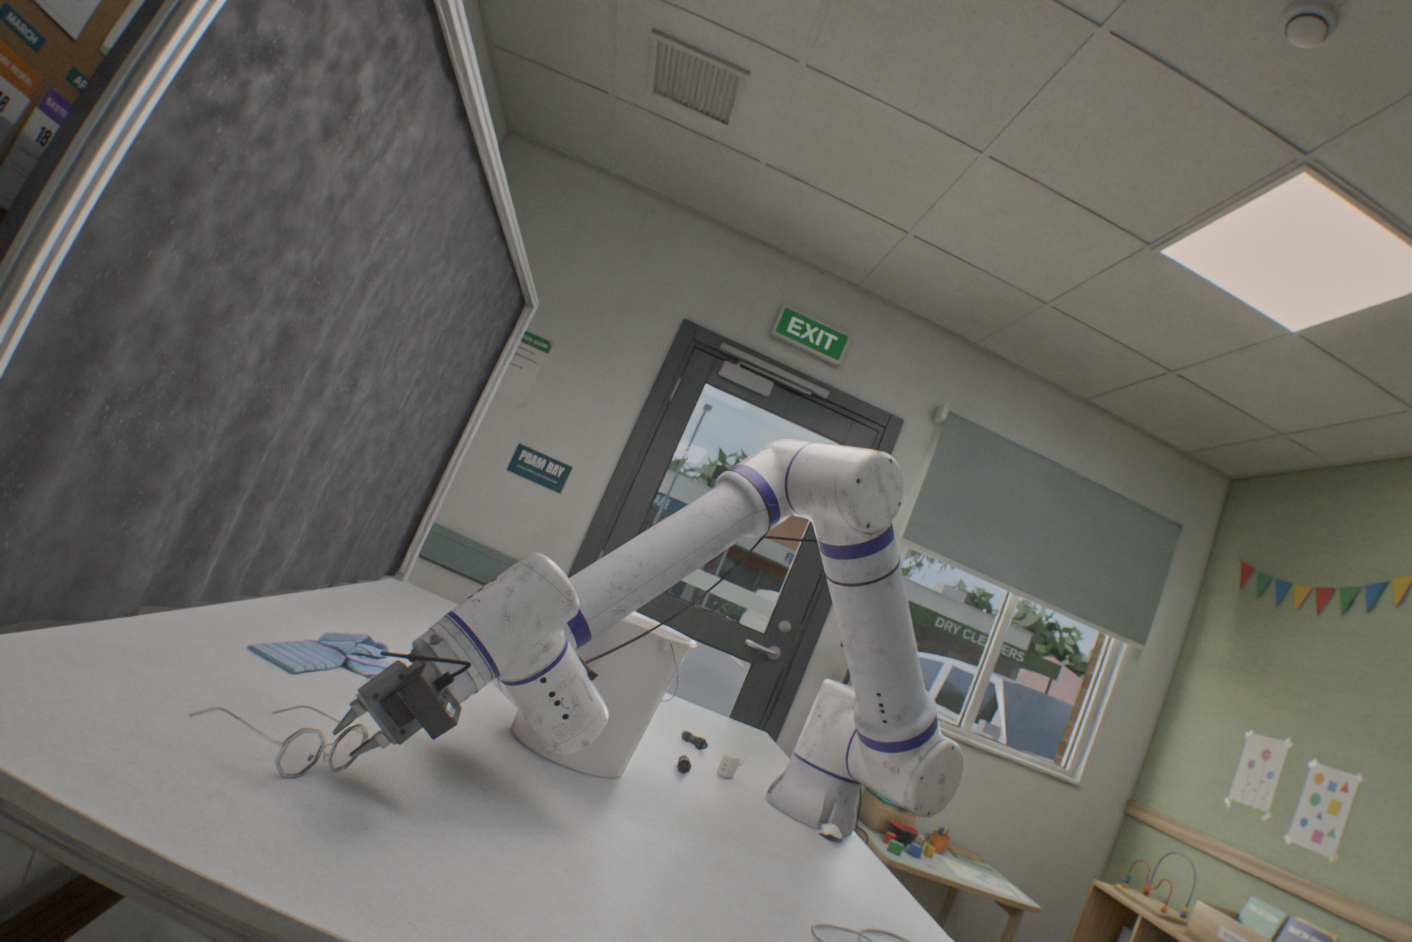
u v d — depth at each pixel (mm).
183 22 581
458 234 1627
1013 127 1983
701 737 1782
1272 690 2764
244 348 986
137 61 572
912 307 3298
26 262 539
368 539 1919
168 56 583
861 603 1264
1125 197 2053
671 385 3167
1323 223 1758
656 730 1794
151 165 678
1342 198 1650
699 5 2029
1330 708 2474
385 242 1295
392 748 953
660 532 1205
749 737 2240
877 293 3312
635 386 3147
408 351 1645
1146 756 3273
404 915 593
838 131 2339
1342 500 2798
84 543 810
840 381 3275
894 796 1388
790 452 1296
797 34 1994
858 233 2891
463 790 925
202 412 941
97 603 858
